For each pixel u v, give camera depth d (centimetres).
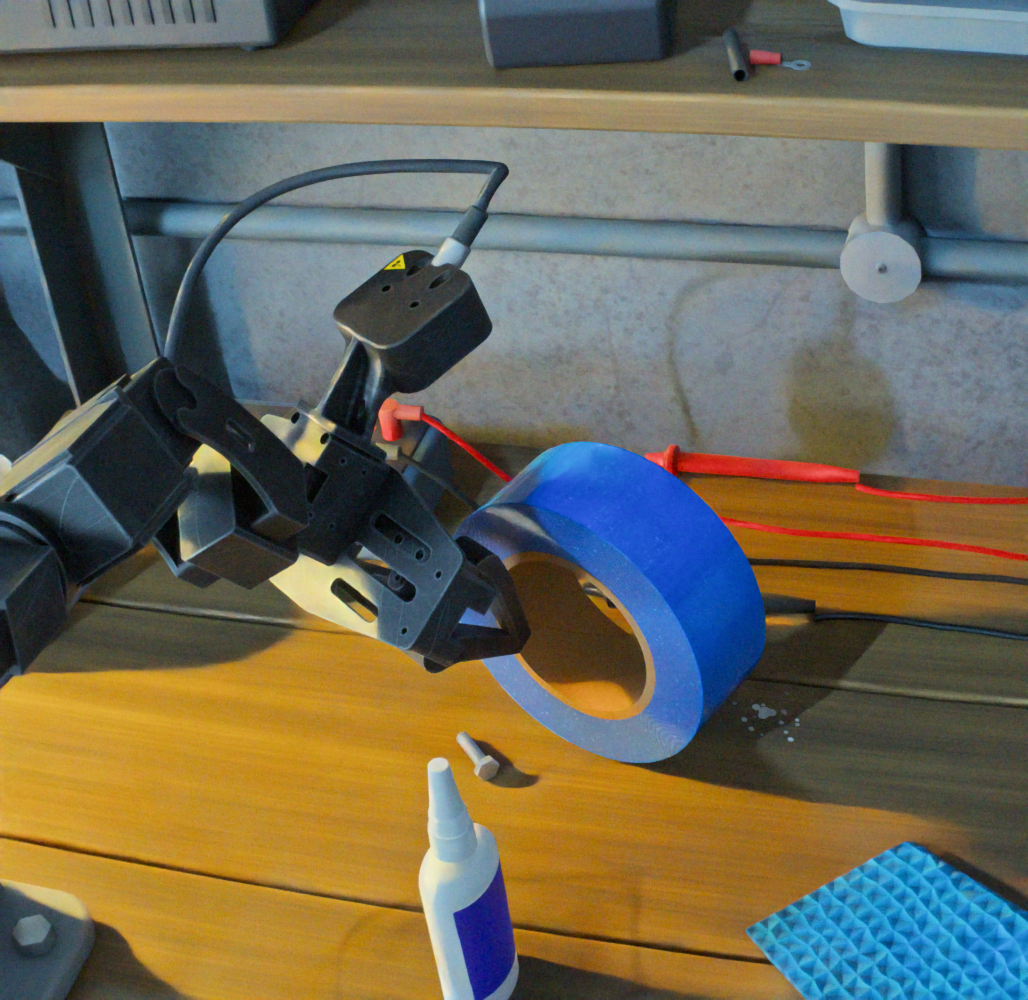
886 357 100.2
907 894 73.9
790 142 94.2
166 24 81.2
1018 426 100.4
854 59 74.3
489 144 99.3
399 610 71.7
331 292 108.2
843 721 83.3
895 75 72.8
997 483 103.0
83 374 107.9
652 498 76.7
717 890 76.4
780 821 79.0
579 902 76.8
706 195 97.5
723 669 77.2
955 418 101.3
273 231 104.0
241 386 114.4
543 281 103.6
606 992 72.8
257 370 113.3
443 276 73.7
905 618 87.6
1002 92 70.8
